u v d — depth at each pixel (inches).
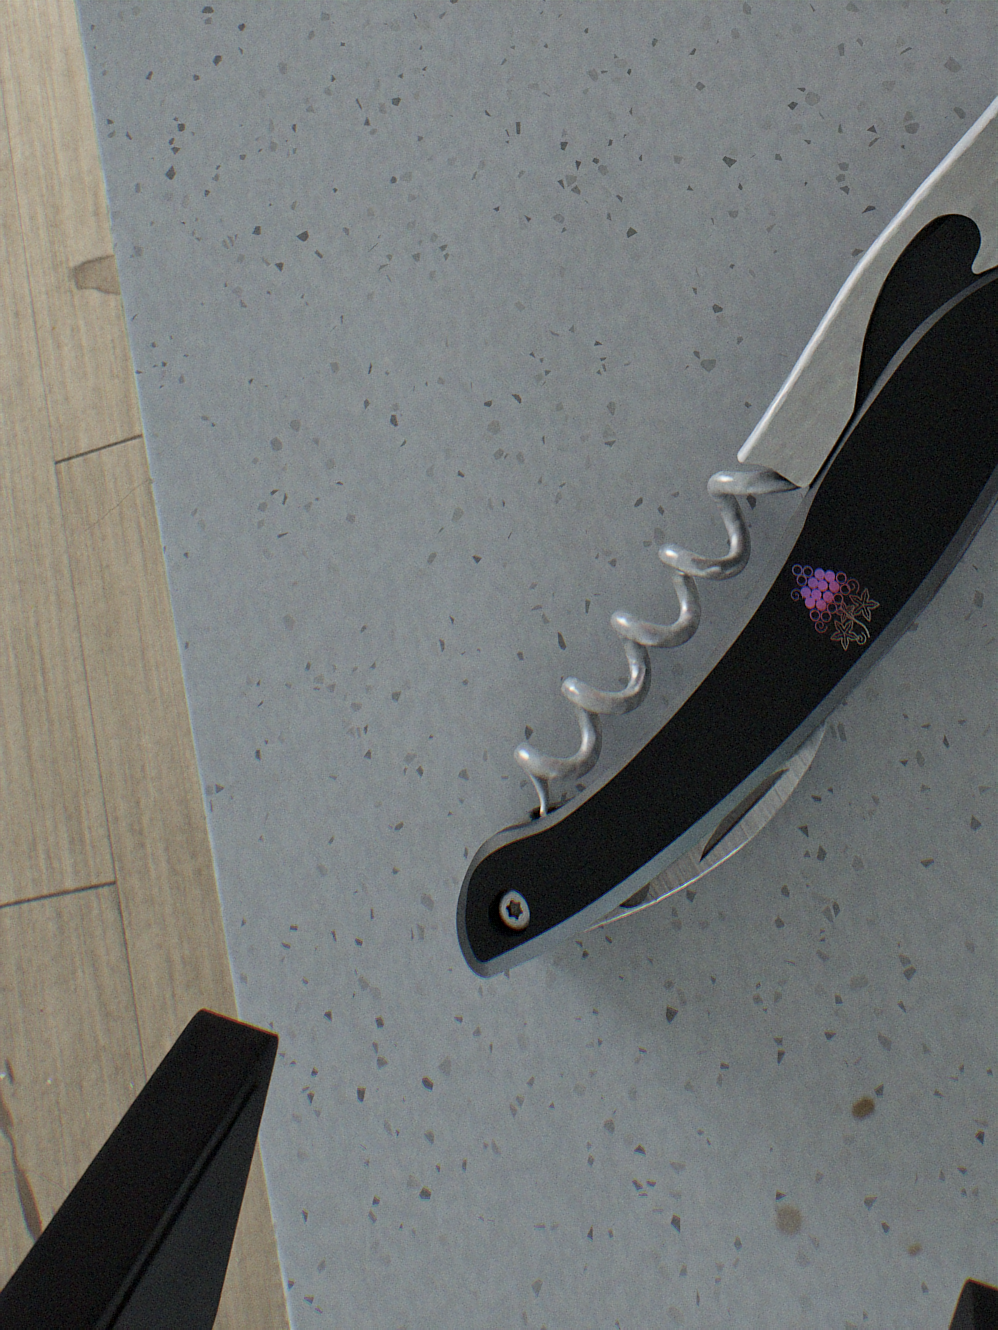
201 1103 2.57
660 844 6.29
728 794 6.23
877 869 6.46
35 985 46.59
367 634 7.44
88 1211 2.33
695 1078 6.56
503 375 7.44
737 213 7.18
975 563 6.55
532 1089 6.79
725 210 7.20
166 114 8.38
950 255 6.39
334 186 7.94
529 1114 6.77
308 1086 7.14
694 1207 6.47
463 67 7.81
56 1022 46.13
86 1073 45.49
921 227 6.40
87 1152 45.03
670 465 7.08
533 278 7.47
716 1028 6.57
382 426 7.61
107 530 48.53
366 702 7.38
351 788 7.33
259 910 7.38
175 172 8.29
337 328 7.79
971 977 6.26
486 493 7.36
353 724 7.38
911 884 6.41
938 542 6.12
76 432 49.58
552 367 7.36
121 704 47.27
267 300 7.96
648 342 7.22
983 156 6.36
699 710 6.33
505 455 7.36
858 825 6.52
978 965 6.26
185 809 45.90
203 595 7.79
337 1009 7.16
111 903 46.19
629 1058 6.67
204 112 8.30
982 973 6.25
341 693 7.43
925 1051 6.27
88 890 46.54
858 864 6.49
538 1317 6.61
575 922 6.37
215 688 7.67
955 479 6.15
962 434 6.17
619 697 6.61
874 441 6.28
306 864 7.34
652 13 7.50
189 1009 44.72
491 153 7.67
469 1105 6.87
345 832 7.30
